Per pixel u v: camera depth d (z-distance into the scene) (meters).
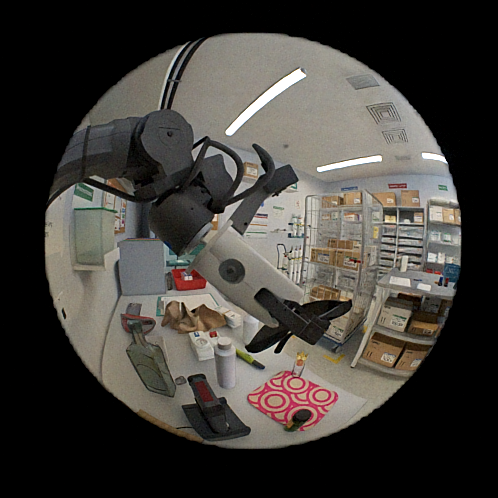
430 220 1.608
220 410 0.115
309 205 3.774
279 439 0.111
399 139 1.254
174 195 0.137
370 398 0.520
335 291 1.660
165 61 0.097
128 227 1.104
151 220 0.134
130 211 1.146
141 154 0.092
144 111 0.241
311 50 0.456
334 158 2.604
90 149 0.052
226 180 0.193
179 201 0.138
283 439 0.109
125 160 0.085
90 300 0.322
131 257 0.728
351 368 1.042
